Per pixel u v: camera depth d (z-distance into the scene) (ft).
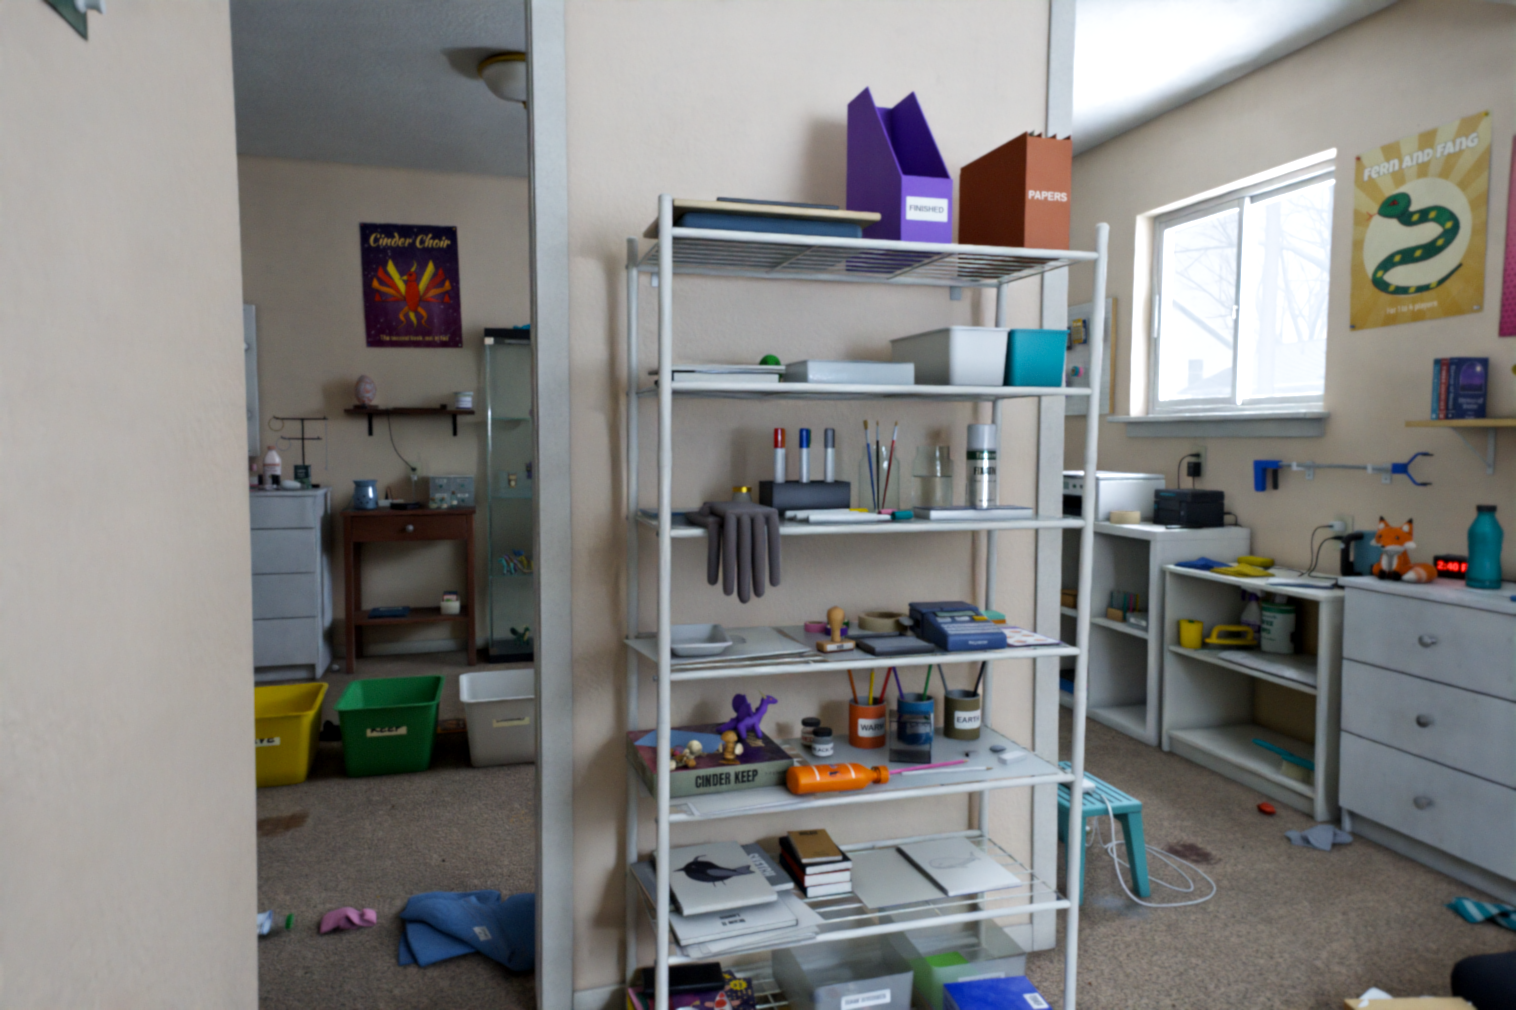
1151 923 7.495
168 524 2.115
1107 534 12.841
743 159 6.190
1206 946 7.177
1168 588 11.452
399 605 16.532
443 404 16.182
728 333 6.229
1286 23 10.592
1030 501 6.892
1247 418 11.577
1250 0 10.029
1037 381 5.567
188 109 2.337
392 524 15.213
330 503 16.149
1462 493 9.481
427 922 7.260
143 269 1.991
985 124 6.628
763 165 6.227
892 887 5.902
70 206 1.647
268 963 6.928
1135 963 6.932
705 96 6.102
